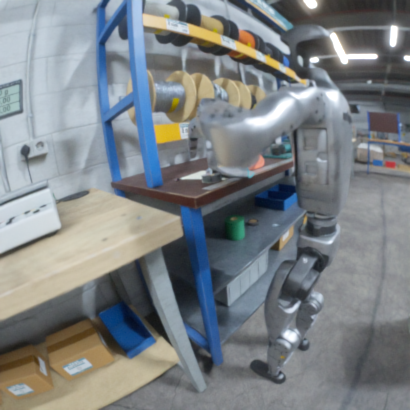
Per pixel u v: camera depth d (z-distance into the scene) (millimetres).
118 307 852
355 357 609
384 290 929
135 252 310
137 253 313
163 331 1057
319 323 910
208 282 614
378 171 4046
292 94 253
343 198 403
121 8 442
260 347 868
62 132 707
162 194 568
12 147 552
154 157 604
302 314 724
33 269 222
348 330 786
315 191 399
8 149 539
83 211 486
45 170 686
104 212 449
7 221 294
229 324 899
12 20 297
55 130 681
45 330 709
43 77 563
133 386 531
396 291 865
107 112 737
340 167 341
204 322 691
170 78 794
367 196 2565
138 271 1097
